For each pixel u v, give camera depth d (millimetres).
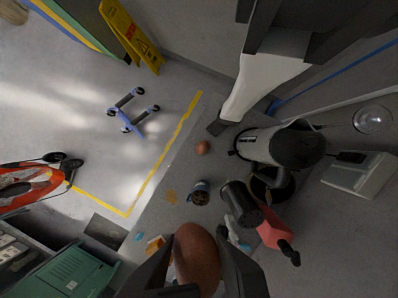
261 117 401
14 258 1189
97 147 1445
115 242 1457
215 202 425
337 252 241
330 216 284
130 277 70
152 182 1395
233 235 325
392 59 363
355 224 240
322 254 259
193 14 739
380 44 435
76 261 1278
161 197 442
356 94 407
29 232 1572
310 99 648
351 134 347
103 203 1460
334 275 228
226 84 1284
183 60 1273
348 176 260
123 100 1270
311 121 539
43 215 1544
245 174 412
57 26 1119
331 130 416
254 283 68
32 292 996
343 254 232
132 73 1376
